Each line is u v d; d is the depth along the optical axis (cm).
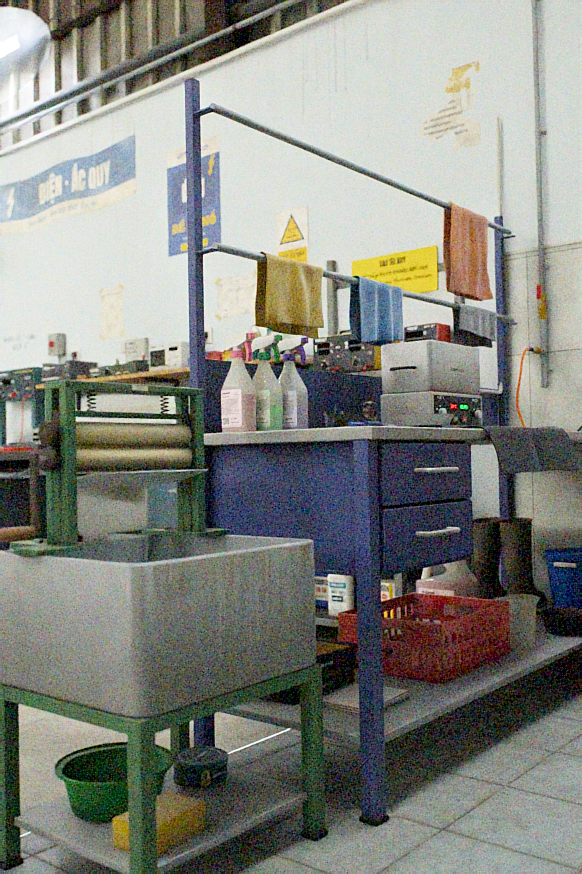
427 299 302.6
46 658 161.4
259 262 238.7
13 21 620.2
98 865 171.1
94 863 172.0
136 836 145.2
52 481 171.0
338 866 168.7
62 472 168.8
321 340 390.7
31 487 165.9
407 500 198.4
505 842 177.5
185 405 199.1
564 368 346.9
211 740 221.8
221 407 220.9
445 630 234.0
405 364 265.8
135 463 182.8
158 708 148.0
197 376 222.4
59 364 520.9
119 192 522.5
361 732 189.1
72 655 156.4
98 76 549.5
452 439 215.1
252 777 190.7
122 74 538.6
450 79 380.3
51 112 561.7
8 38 639.5
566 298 346.4
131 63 529.9
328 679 227.1
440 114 383.5
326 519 200.3
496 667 249.8
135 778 145.4
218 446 222.3
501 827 184.7
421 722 203.8
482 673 243.3
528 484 356.5
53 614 160.1
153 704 147.2
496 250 360.6
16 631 167.6
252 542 194.4
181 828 158.1
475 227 328.1
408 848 175.8
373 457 189.7
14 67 592.8
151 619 147.4
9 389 555.2
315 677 181.4
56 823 168.5
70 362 515.1
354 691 221.8
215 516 223.0
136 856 145.2
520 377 332.9
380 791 188.1
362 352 376.4
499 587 333.0
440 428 210.6
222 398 220.1
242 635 164.6
